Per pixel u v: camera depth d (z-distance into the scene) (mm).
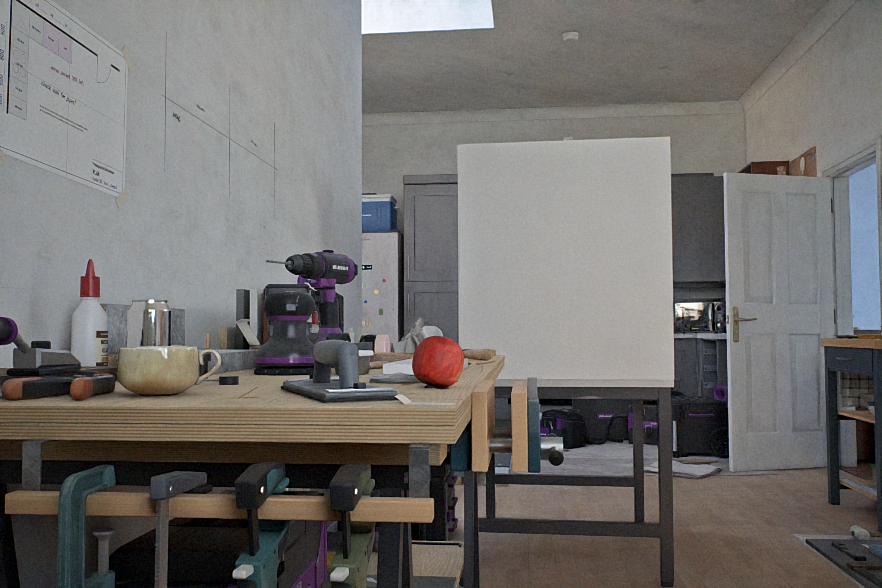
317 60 3200
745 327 5393
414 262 7396
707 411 5982
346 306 3676
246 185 2371
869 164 5223
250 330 1876
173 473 801
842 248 5615
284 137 2751
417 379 1184
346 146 3707
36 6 1354
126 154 1658
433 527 3354
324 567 1625
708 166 7724
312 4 3132
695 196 7078
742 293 5398
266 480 776
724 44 6140
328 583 1987
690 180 7088
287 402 868
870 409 4025
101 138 1559
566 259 3045
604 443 6739
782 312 5467
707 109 7732
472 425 1015
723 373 6402
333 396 858
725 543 3563
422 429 803
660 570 2988
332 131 3439
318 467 963
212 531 1309
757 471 5356
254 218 2438
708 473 5192
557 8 5441
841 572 3121
